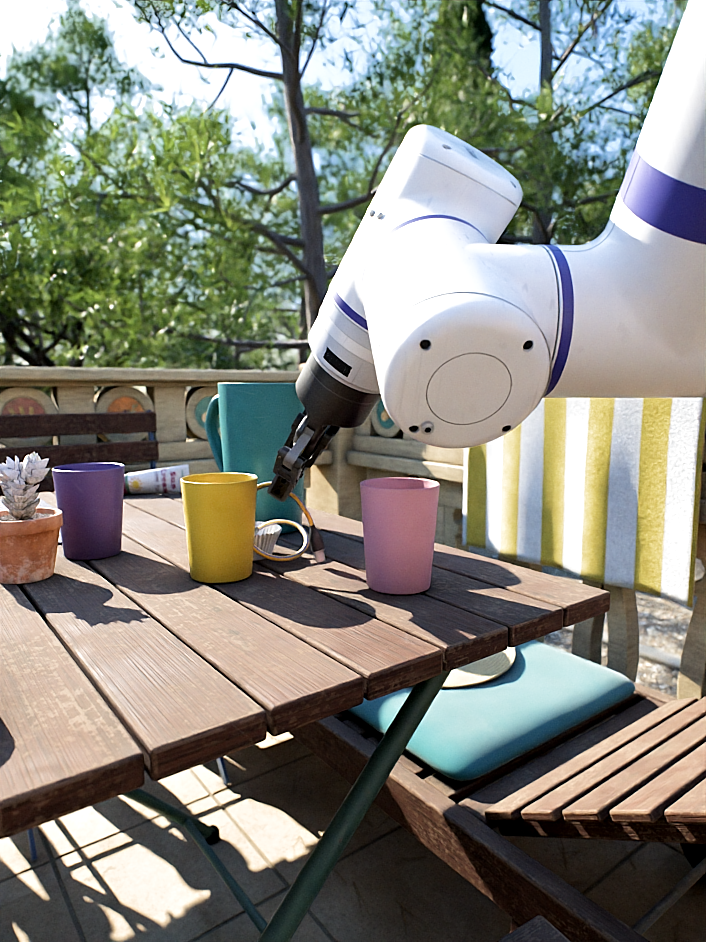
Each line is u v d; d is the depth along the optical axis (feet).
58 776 1.039
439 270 1.219
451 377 1.172
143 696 1.307
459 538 6.143
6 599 1.890
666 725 3.504
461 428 1.251
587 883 3.920
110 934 3.558
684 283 1.189
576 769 3.215
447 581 2.078
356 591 1.972
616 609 4.814
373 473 7.015
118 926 3.610
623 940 2.364
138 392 5.919
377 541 1.922
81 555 2.294
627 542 4.509
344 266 1.681
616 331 1.264
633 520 4.468
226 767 5.113
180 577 2.110
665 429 4.235
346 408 1.858
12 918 3.663
